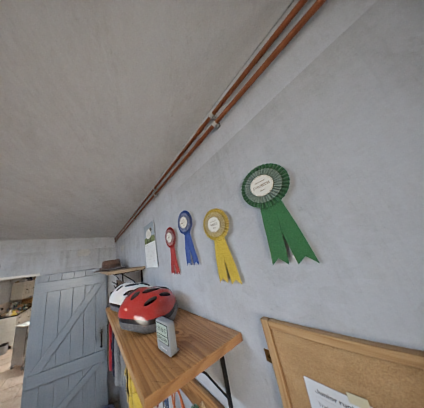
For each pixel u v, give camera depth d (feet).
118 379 3.723
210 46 1.177
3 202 3.035
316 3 0.789
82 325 5.918
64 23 0.948
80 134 1.799
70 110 1.508
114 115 1.636
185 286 2.039
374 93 0.664
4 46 0.993
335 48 0.788
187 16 1.000
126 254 5.504
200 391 1.561
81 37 1.026
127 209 4.476
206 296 1.672
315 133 0.874
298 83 0.955
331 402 0.706
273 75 1.099
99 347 5.910
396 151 0.608
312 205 0.880
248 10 1.001
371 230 0.673
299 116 0.949
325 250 0.818
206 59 1.259
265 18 1.048
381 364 0.584
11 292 15.617
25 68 1.131
